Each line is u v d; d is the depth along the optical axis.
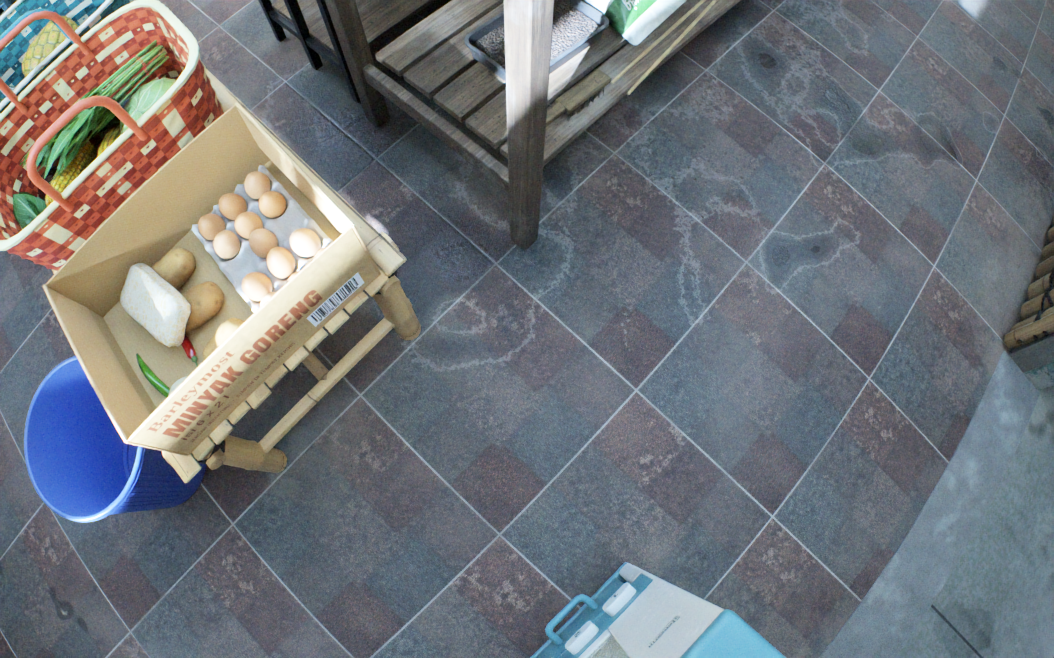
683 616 0.616
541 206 1.334
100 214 0.750
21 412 1.209
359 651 1.067
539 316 1.261
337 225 0.804
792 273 1.282
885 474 1.144
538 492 1.158
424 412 1.207
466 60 1.171
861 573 1.084
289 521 1.144
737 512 1.136
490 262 1.297
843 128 1.402
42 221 0.656
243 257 0.855
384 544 1.131
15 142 0.768
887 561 1.088
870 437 1.170
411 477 1.170
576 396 1.212
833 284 1.273
